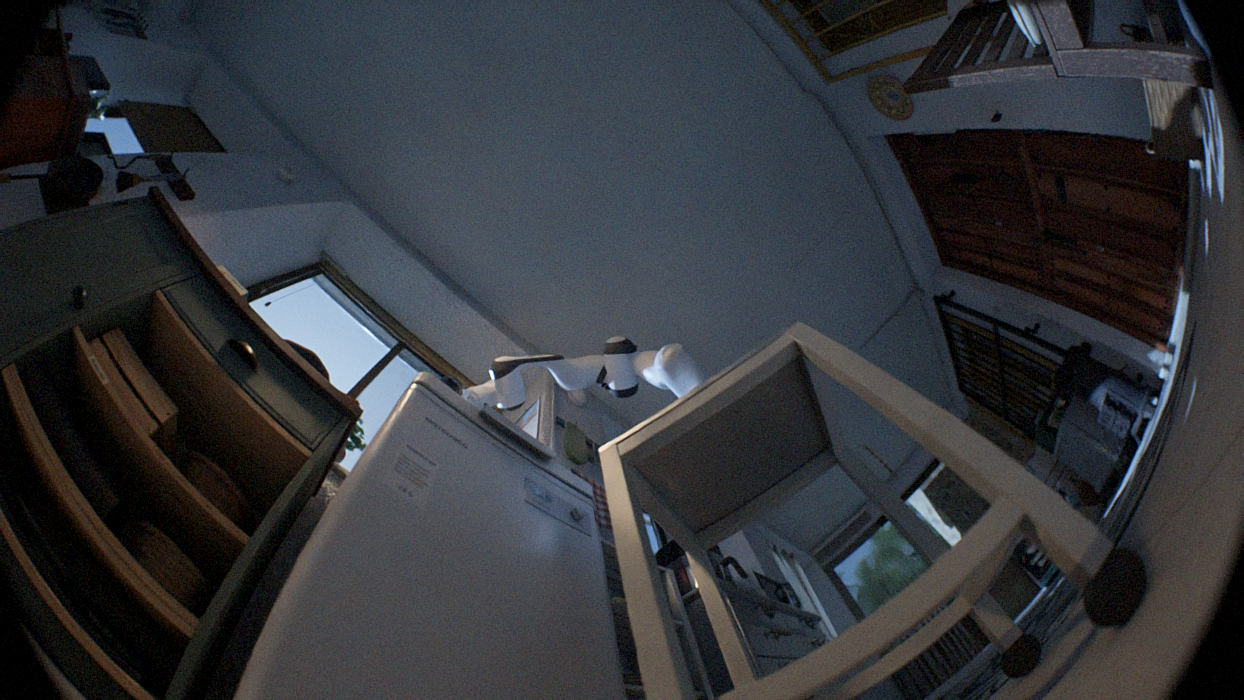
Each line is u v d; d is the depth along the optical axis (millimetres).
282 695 137
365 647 250
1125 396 631
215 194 755
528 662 383
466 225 2014
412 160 1824
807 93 1972
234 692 214
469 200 1967
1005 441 2499
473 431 735
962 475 278
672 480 730
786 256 2358
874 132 1799
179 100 998
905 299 2647
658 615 350
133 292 295
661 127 1971
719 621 584
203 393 443
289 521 533
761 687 226
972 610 305
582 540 715
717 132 2019
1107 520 409
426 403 680
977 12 491
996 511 206
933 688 1564
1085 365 934
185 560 213
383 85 1618
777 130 2049
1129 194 428
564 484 838
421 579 383
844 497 3417
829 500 3376
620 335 2385
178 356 407
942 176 1679
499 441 789
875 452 3249
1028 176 1036
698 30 1765
